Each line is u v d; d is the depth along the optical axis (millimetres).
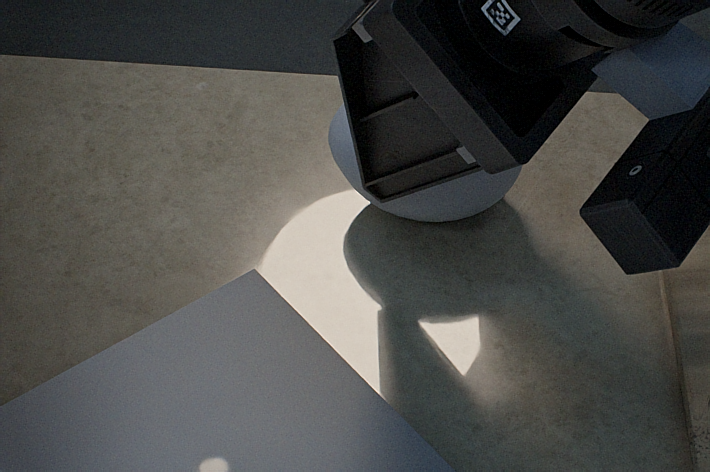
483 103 573
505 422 630
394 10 557
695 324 641
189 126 748
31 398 634
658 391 638
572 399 637
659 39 571
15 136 746
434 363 650
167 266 689
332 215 707
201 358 646
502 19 564
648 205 542
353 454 613
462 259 688
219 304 666
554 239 695
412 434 619
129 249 696
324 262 689
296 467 609
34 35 2083
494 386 642
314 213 709
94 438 621
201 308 664
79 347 660
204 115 753
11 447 618
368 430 620
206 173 727
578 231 698
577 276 680
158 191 720
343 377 638
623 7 529
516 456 619
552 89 600
